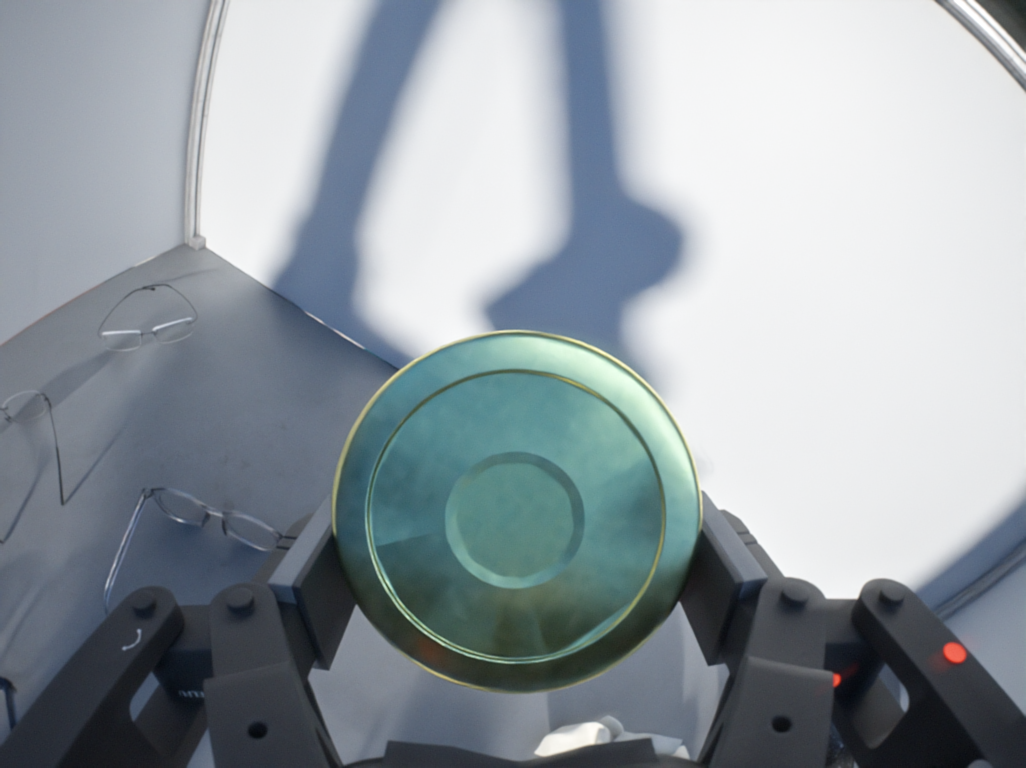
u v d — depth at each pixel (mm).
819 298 359
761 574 69
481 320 504
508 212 429
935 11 175
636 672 393
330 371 539
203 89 445
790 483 464
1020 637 280
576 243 422
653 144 350
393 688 313
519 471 86
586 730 313
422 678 328
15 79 183
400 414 87
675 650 425
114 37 275
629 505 84
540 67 344
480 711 322
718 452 480
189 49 391
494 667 78
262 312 564
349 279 541
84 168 350
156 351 445
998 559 380
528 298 470
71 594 229
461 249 468
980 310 285
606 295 438
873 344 355
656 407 87
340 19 365
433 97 389
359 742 268
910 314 325
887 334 344
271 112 452
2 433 268
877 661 52
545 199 410
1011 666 267
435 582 82
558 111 362
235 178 523
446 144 412
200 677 54
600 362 88
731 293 391
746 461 472
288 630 63
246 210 545
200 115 470
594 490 85
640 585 82
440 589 82
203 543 330
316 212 507
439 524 84
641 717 356
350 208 488
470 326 513
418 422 88
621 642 79
